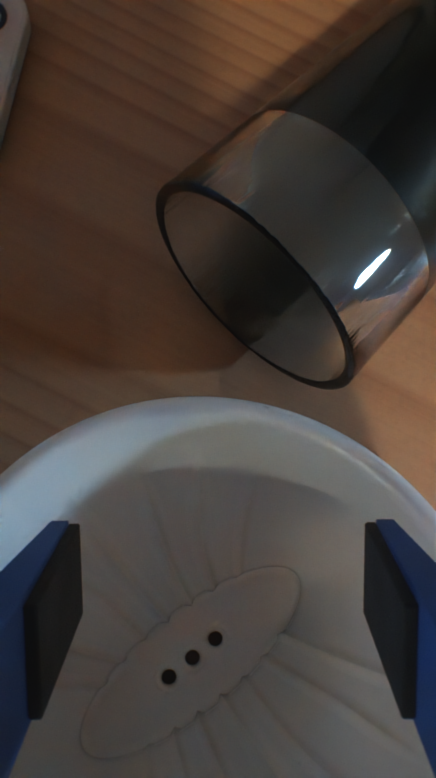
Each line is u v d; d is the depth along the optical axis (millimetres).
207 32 273
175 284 253
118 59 268
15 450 237
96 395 243
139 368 246
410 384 252
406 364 253
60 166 258
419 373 253
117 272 252
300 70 273
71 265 251
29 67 264
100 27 270
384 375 252
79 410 241
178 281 253
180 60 270
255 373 249
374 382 251
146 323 249
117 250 253
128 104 265
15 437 238
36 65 265
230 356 249
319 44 276
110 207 256
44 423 240
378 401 250
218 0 276
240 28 274
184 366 247
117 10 272
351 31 278
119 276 252
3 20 256
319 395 249
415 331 256
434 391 252
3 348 243
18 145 258
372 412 249
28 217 253
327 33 277
